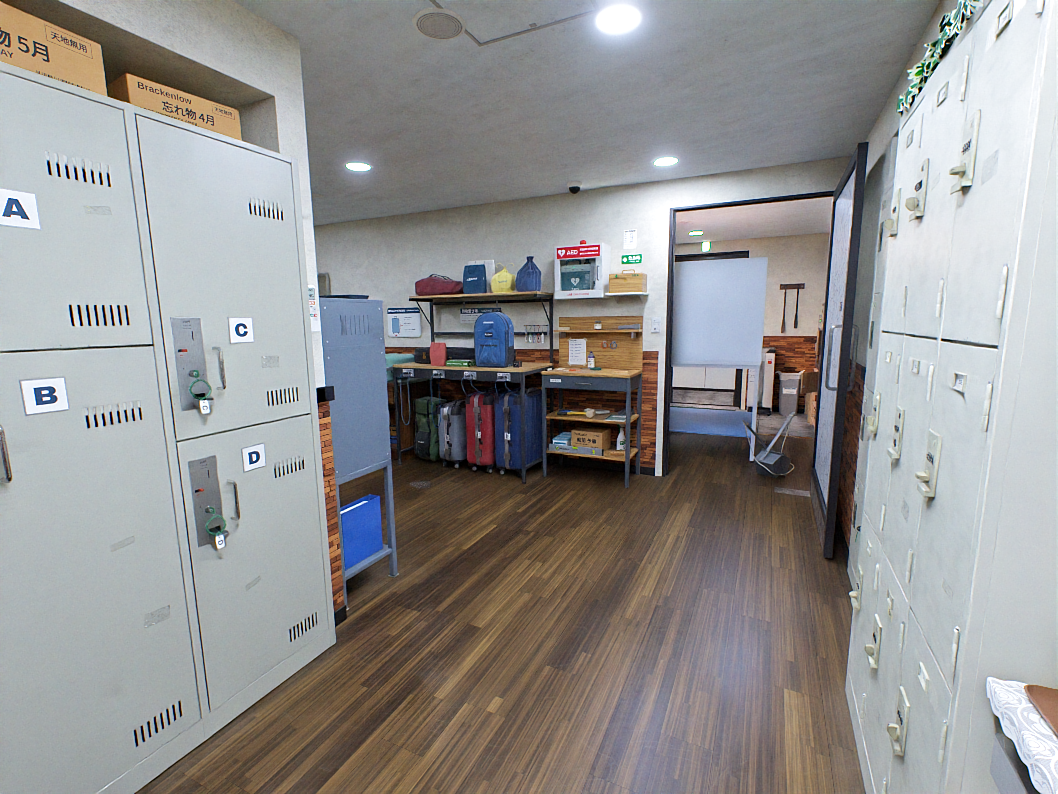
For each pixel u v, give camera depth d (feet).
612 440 13.441
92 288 3.911
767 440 16.628
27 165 3.533
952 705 2.600
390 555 8.031
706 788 4.387
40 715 3.771
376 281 16.222
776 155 10.217
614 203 12.531
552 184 12.205
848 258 7.712
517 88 7.104
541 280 13.694
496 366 12.603
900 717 3.373
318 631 6.143
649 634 6.529
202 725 4.898
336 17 5.391
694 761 4.655
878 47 6.136
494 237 14.131
